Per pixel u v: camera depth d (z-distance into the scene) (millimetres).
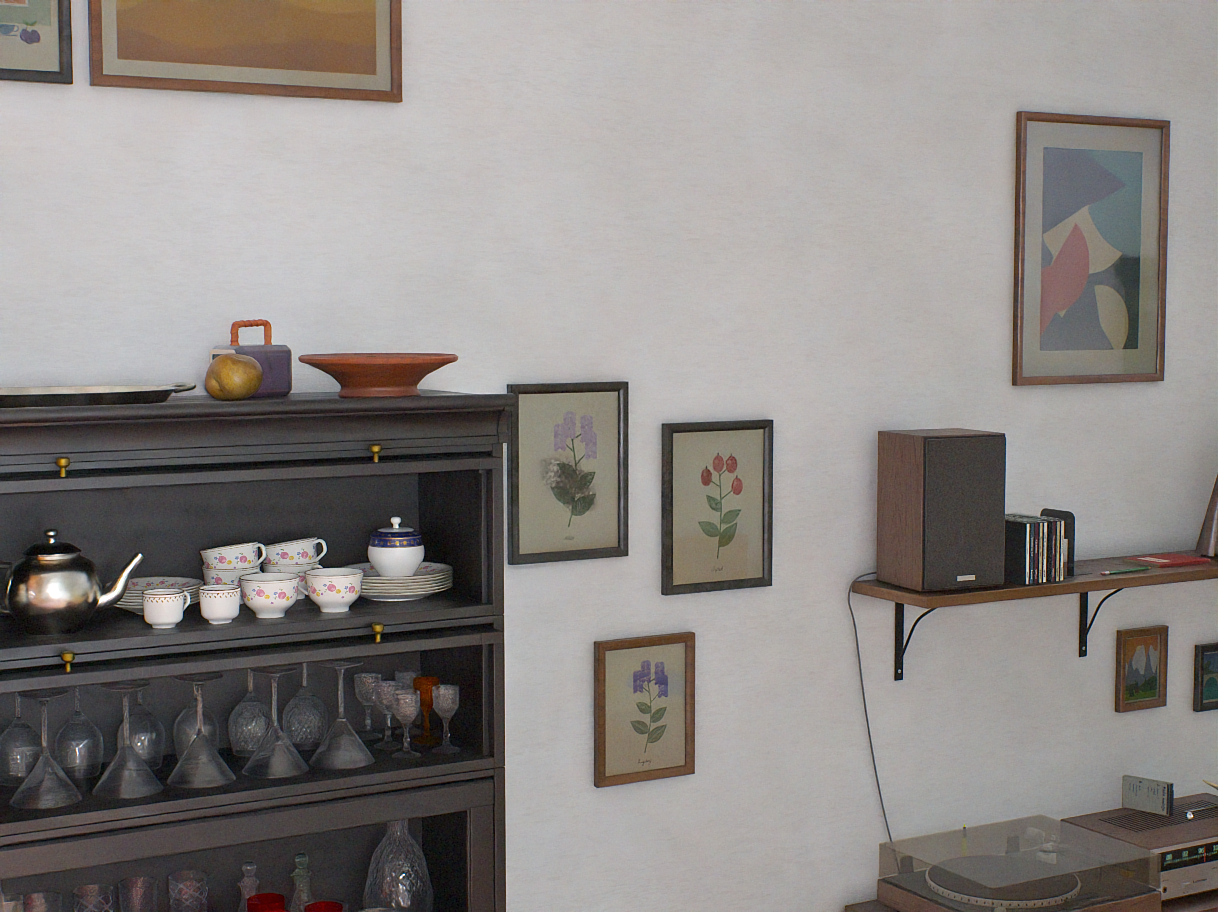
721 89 3526
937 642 3883
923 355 3810
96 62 2933
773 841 3712
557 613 3433
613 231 3433
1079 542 4059
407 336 3246
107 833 2744
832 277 3684
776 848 3717
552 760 3450
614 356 3453
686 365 3532
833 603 3743
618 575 3491
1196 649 4252
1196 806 4059
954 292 3838
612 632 3494
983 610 3938
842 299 3700
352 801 2929
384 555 3065
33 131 2911
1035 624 4013
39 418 2615
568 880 3485
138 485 2682
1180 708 4248
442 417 2947
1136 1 4027
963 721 3933
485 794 3044
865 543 3771
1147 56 4054
